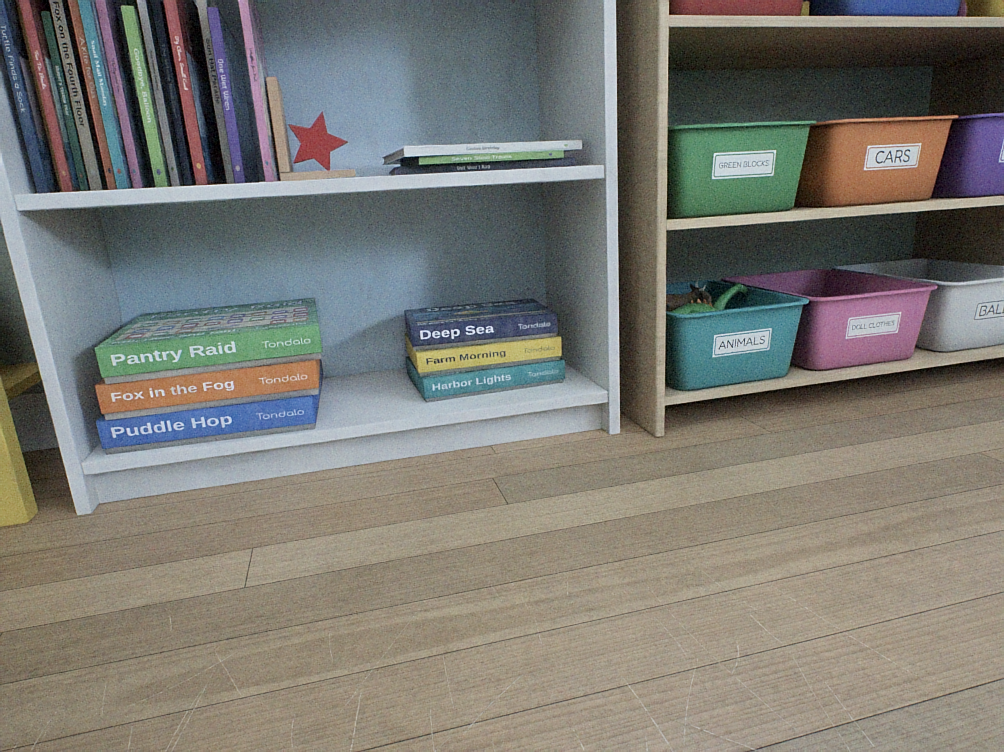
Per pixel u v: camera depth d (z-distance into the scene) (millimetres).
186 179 874
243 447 896
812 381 1067
